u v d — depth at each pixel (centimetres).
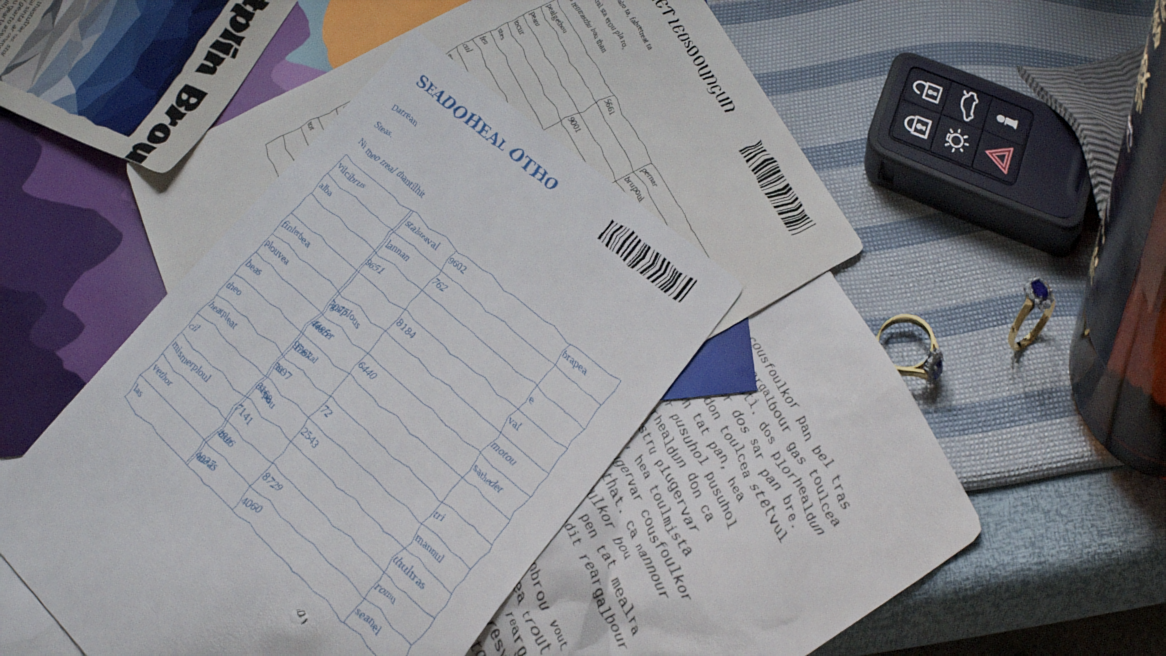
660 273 52.7
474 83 56.9
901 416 49.5
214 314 52.6
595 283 52.6
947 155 53.1
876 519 48.2
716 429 50.0
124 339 52.4
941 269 52.7
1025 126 53.6
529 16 58.6
